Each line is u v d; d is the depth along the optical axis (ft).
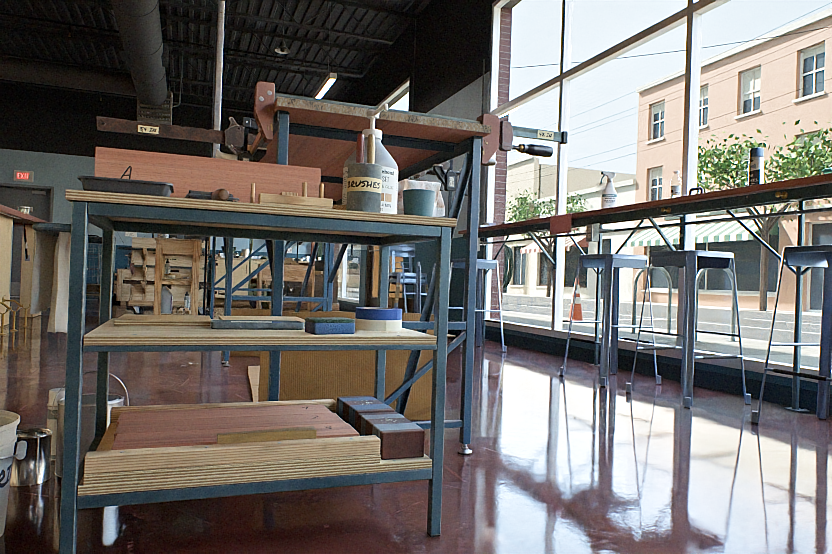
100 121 7.413
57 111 38.621
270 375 5.884
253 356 14.028
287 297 12.767
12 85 37.765
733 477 6.128
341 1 26.471
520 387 11.074
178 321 4.519
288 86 39.104
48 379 10.217
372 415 4.905
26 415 7.672
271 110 5.925
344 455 4.222
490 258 20.811
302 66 30.873
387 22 28.640
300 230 5.354
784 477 6.188
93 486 3.667
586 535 4.567
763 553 4.360
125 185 3.755
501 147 6.862
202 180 4.717
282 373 7.735
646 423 8.461
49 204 39.076
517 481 5.767
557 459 6.547
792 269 9.904
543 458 6.566
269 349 4.024
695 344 21.320
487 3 21.196
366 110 6.044
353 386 7.923
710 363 11.756
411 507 5.008
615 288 13.011
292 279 33.578
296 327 4.549
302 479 4.107
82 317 3.645
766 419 9.014
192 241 20.405
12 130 37.782
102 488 3.684
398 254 24.491
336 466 4.190
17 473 5.163
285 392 7.776
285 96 6.042
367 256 34.265
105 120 7.432
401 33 29.857
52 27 27.034
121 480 3.726
